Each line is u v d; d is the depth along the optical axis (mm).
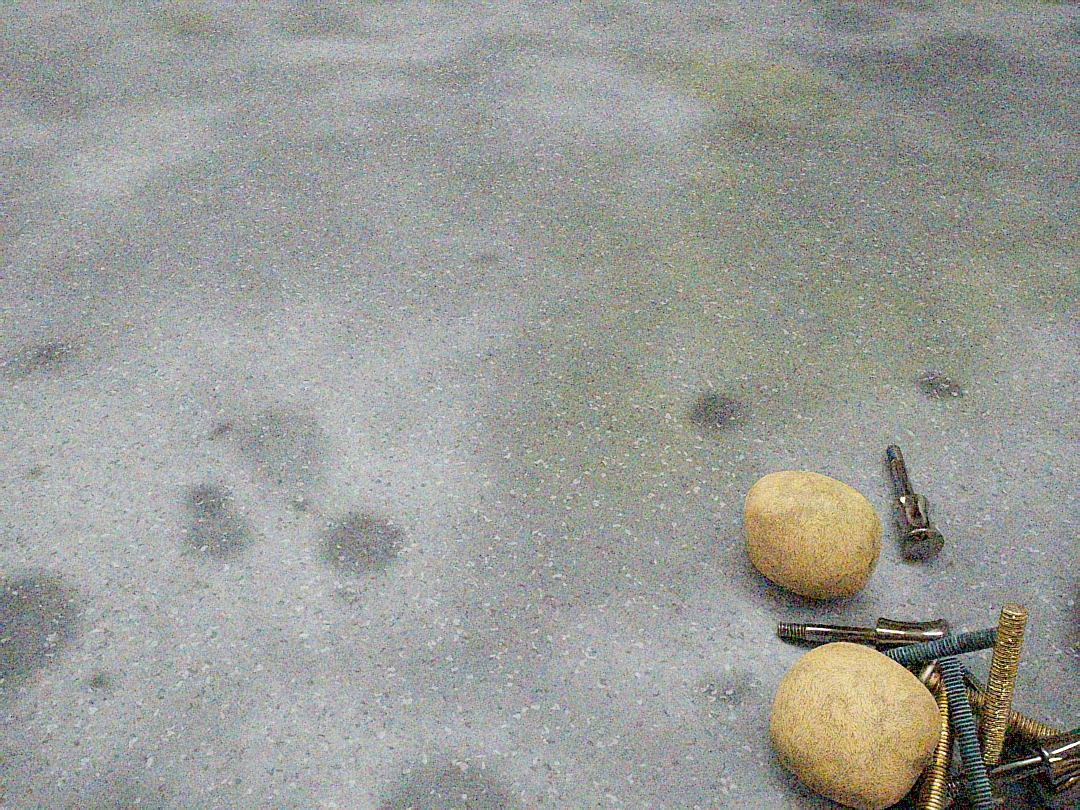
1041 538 414
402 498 430
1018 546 411
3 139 662
